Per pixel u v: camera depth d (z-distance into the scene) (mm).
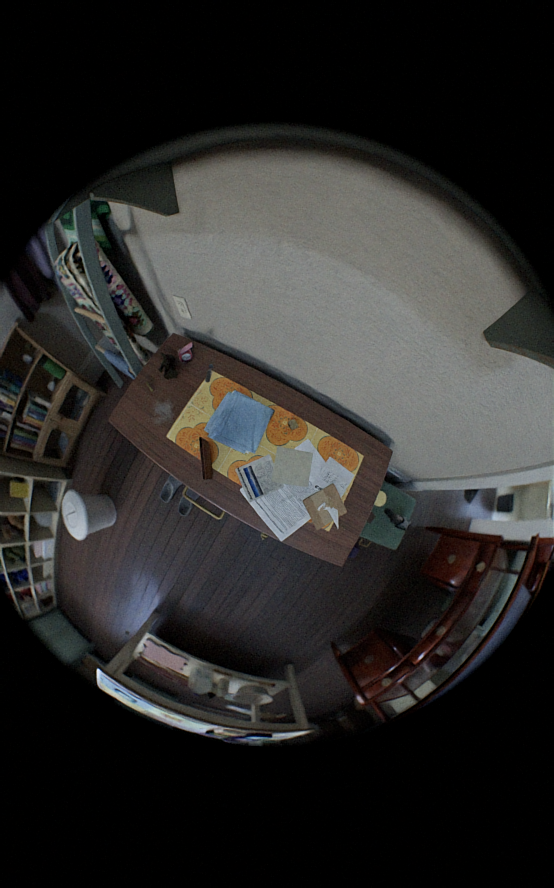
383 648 452
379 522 742
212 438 578
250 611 837
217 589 863
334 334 402
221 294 439
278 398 630
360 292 265
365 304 283
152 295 547
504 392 178
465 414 318
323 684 579
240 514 534
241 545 950
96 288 254
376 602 877
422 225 80
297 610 857
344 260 220
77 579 665
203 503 989
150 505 951
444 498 1099
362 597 891
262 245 253
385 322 292
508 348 93
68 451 843
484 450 336
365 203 98
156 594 796
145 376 614
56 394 630
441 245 88
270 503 547
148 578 822
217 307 501
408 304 225
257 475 564
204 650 690
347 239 178
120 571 797
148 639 498
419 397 400
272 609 851
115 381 1021
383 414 566
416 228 92
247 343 622
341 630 809
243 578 898
